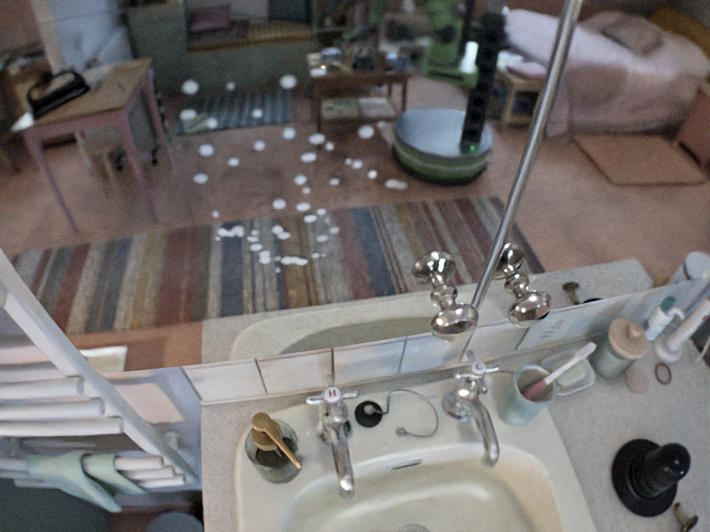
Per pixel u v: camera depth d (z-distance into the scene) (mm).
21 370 545
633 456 612
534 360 760
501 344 727
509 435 648
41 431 507
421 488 707
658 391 704
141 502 1189
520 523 639
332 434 565
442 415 674
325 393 552
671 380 719
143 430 605
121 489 728
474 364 585
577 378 700
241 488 582
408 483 706
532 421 663
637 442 632
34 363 537
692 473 583
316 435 646
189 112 167
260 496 576
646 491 552
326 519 664
